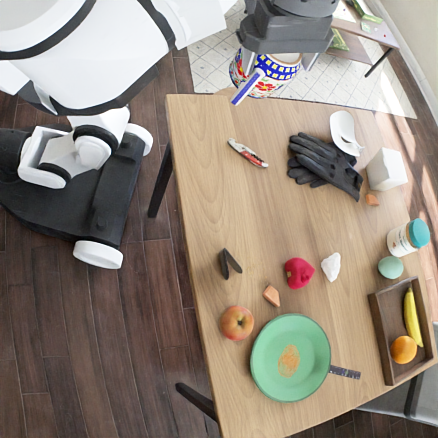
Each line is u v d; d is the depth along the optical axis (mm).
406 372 763
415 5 2505
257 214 791
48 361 1171
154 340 1342
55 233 1253
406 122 2358
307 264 746
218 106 860
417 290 848
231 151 826
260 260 757
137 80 232
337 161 877
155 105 1699
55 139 1117
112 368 1250
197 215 747
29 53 146
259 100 909
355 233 863
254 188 811
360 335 773
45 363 1163
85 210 1257
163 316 1386
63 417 1108
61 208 1228
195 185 768
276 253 774
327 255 815
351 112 1018
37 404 1091
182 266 1480
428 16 2407
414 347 727
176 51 1867
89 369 1218
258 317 714
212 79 1862
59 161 1069
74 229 1221
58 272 1305
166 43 191
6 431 1020
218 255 732
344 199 887
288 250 786
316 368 702
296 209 829
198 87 1812
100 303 1323
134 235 1459
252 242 765
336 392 707
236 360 670
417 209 2068
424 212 2087
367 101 2253
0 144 1040
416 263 907
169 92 1752
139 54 184
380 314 771
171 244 1496
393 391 1012
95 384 1204
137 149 1368
